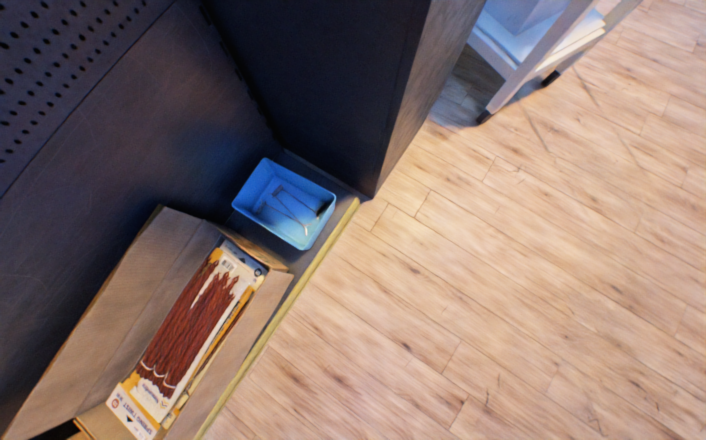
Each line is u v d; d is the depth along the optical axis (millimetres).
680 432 520
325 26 249
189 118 353
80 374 387
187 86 320
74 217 286
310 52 300
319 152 617
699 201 624
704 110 678
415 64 238
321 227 544
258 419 632
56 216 268
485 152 724
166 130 332
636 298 593
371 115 347
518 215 674
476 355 610
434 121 763
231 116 424
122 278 368
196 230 477
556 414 560
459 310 638
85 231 308
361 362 637
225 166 489
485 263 658
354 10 213
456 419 583
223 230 496
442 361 616
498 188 697
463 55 808
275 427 623
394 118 322
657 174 653
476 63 796
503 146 722
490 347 610
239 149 496
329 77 325
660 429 526
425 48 235
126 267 365
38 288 292
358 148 468
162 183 377
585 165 682
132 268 377
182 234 445
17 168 215
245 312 429
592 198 660
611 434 537
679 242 609
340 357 646
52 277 301
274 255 580
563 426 552
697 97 689
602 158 681
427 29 203
